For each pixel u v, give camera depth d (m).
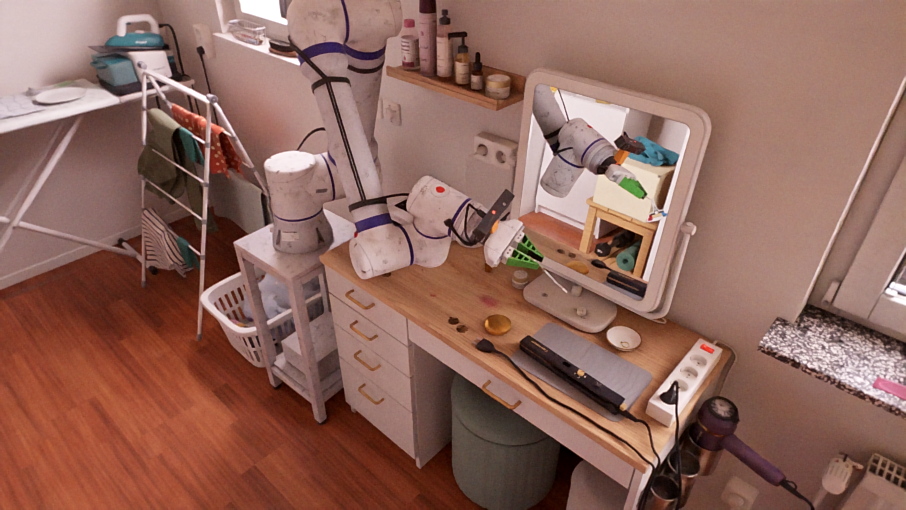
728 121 1.231
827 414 1.362
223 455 2.063
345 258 1.762
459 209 1.257
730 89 1.201
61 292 2.816
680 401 1.257
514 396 1.401
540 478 1.786
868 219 1.219
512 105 1.613
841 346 1.259
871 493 1.264
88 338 2.552
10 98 2.470
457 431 1.771
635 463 1.185
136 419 2.191
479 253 1.789
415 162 2.016
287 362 2.235
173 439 2.117
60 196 2.875
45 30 2.569
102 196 3.023
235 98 2.740
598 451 1.270
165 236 2.567
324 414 2.154
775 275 1.304
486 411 1.680
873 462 1.284
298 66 2.197
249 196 2.592
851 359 1.226
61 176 2.843
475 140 1.711
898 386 1.164
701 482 1.731
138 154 3.075
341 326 1.913
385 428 2.023
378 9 1.361
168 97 3.075
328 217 2.057
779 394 1.426
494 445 1.661
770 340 1.273
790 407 1.420
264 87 2.510
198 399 2.272
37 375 2.371
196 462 2.038
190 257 2.476
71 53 2.675
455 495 1.940
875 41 1.005
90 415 2.205
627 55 1.322
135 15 2.595
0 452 2.069
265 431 2.149
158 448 2.085
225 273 2.951
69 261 3.016
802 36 1.075
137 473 2.001
